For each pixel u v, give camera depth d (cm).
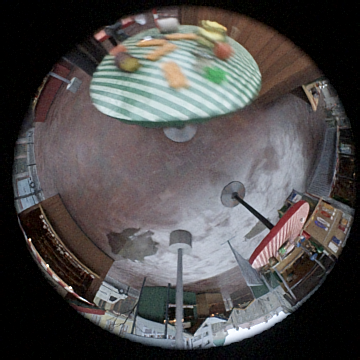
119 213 142.3
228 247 170.6
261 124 112.3
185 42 10.7
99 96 15.2
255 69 13.4
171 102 17.9
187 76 15.9
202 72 15.5
